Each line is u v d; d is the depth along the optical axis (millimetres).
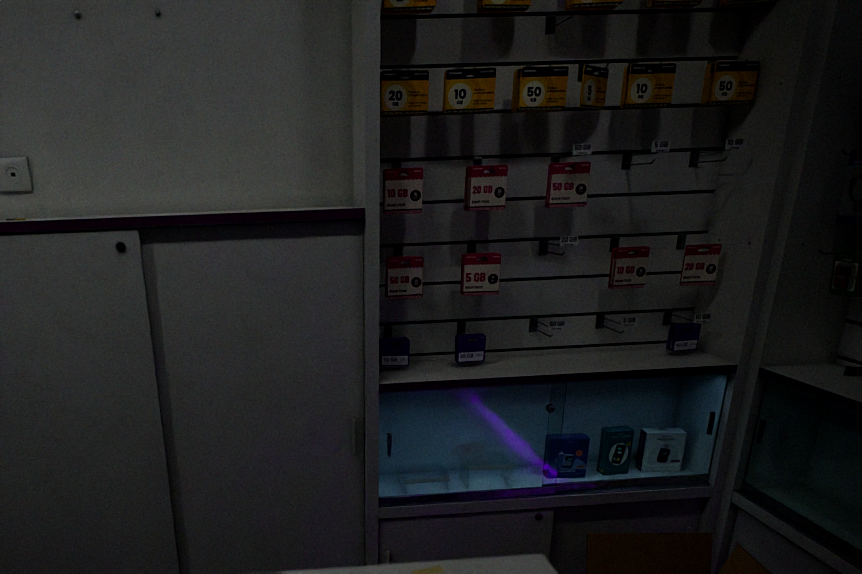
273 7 1591
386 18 1627
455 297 1872
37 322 1602
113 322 1615
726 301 1799
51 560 1832
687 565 1847
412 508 1850
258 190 1734
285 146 1701
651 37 1674
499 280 1752
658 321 1941
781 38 1562
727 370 1772
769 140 1616
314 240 1601
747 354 1758
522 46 1660
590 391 2004
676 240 1861
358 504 1863
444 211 1787
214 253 1594
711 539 1836
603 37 1666
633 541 1850
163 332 1652
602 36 1665
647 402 2030
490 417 2010
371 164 1523
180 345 1667
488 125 1719
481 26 1637
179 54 1611
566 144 1749
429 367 1850
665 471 1994
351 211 1558
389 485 1974
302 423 1765
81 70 1608
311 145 1705
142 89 1632
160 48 1604
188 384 1704
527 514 1891
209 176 1713
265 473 1808
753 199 1679
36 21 1566
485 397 1986
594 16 1648
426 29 1631
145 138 1671
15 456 1718
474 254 1733
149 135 1669
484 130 1722
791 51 1535
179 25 1590
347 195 1754
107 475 1755
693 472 1980
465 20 1630
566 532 1946
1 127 1639
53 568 1841
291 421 1761
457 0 1614
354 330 1686
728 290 1789
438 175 1753
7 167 1662
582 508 1921
